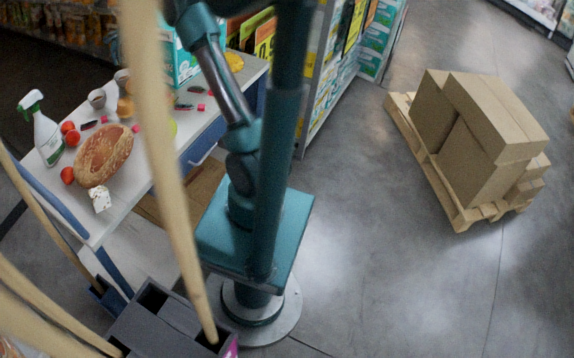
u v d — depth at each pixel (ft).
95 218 2.850
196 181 5.860
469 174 6.108
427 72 6.961
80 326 1.601
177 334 2.345
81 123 3.561
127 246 5.012
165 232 5.255
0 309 0.424
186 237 1.132
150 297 2.695
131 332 2.290
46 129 2.880
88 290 3.474
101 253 2.847
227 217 3.228
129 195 3.048
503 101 5.772
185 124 3.681
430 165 7.612
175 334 2.342
